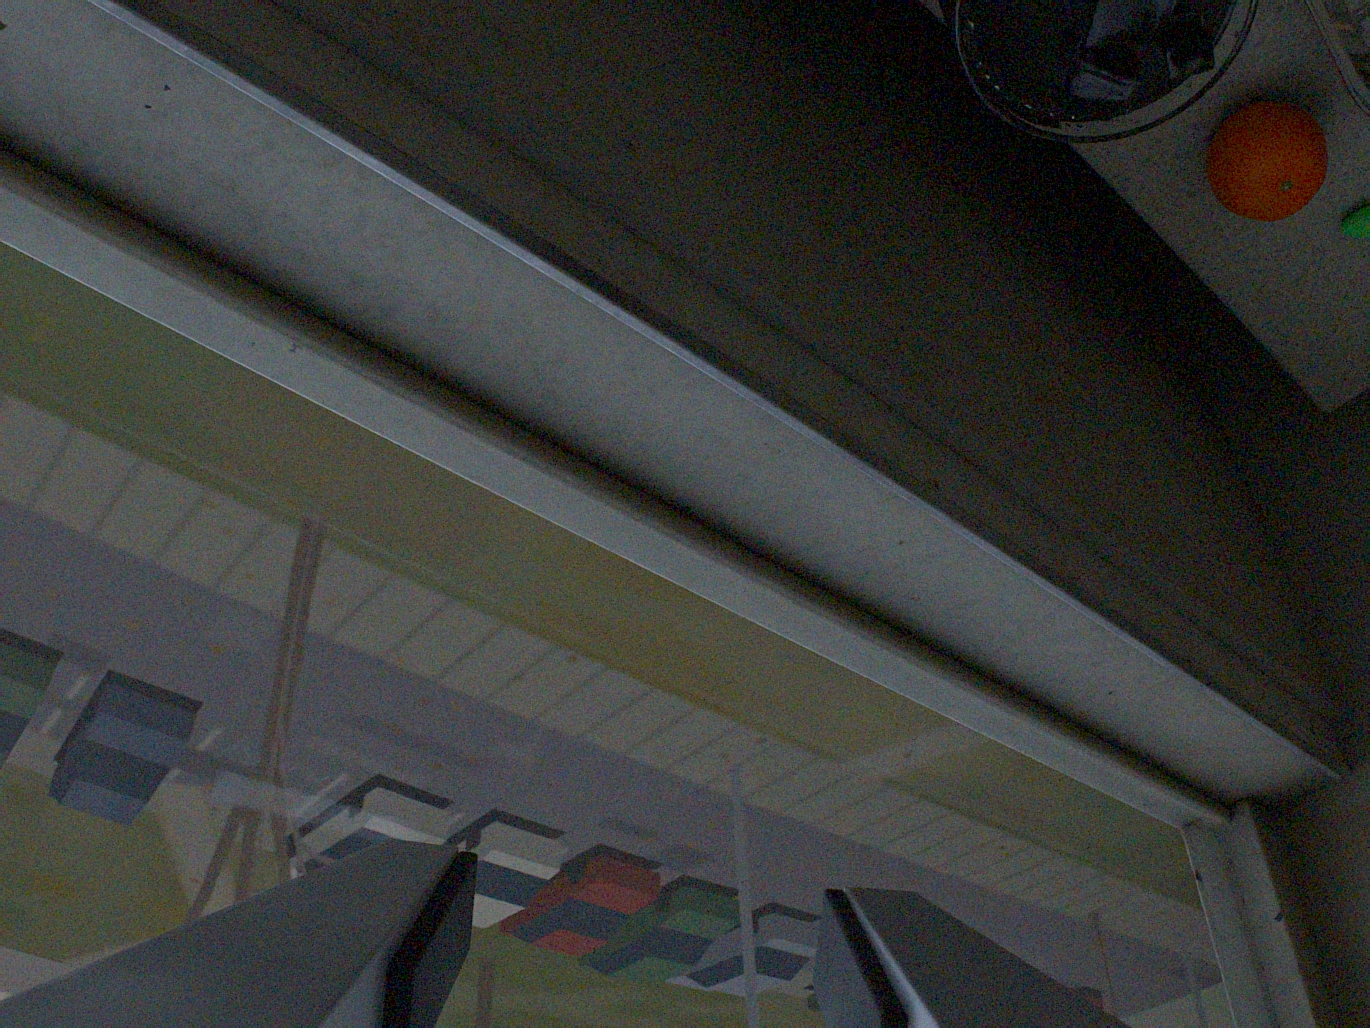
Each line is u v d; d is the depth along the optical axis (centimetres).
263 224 28.9
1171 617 47.1
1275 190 45.9
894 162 51.5
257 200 28.4
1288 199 46.2
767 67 46.9
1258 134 44.8
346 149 26.6
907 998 8.3
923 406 38.9
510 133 30.7
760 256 36.1
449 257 30.0
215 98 26.1
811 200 41.8
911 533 39.1
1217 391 71.8
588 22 37.2
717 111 40.4
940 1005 7.9
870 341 38.3
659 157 35.1
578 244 30.8
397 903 9.1
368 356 31.6
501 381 33.3
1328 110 46.9
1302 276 53.9
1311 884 54.4
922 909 10.7
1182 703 48.5
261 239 29.3
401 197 28.6
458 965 10.5
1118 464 50.3
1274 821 56.8
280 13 27.2
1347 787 55.1
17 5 23.9
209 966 7.0
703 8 45.7
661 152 35.4
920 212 50.0
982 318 47.9
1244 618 51.9
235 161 27.5
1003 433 42.3
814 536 39.0
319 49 27.5
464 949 10.9
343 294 30.7
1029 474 41.9
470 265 30.2
